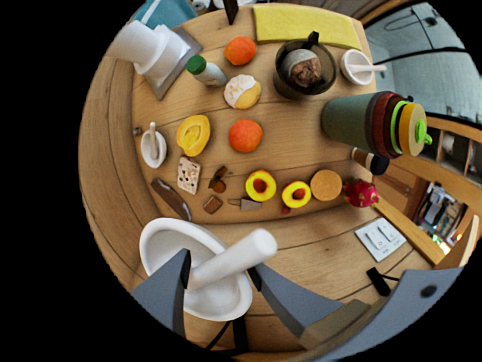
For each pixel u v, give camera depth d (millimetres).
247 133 242
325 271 191
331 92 289
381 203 343
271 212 358
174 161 264
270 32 209
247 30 205
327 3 554
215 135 271
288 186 303
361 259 196
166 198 272
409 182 860
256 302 127
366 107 152
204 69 146
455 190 276
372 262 178
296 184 306
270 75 255
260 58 238
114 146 117
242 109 267
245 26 199
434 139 680
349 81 287
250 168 309
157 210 284
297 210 372
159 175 262
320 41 233
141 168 238
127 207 141
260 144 297
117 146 131
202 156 278
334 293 136
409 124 99
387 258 170
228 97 243
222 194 315
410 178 849
